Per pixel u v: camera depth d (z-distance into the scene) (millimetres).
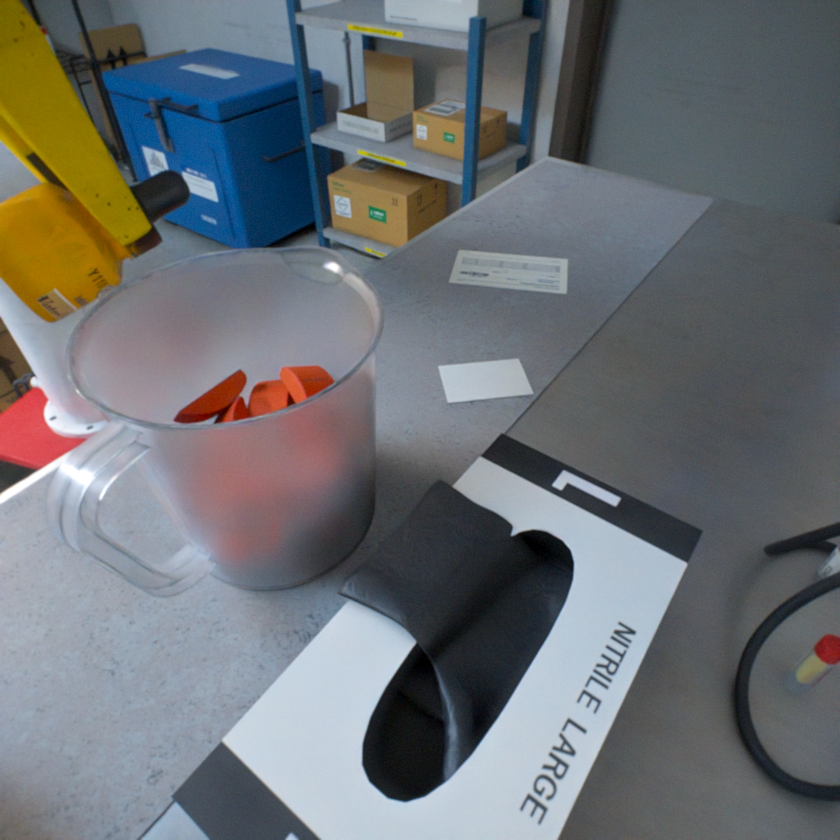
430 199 2319
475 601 288
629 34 1891
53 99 211
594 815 281
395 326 579
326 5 2038
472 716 258
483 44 1643
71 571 379
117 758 299
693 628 350
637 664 259
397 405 494
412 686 275
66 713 315
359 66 2378
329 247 2535
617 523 315
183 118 2199
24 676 330
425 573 287
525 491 331
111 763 298
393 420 481
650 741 305
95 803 285
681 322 583
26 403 748
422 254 685
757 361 537
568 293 621
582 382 517
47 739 306
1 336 1326
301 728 241
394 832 215
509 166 2224
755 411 488
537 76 1951
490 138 1985
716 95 1842
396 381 517
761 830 277
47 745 304
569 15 1804
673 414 486
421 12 1733
